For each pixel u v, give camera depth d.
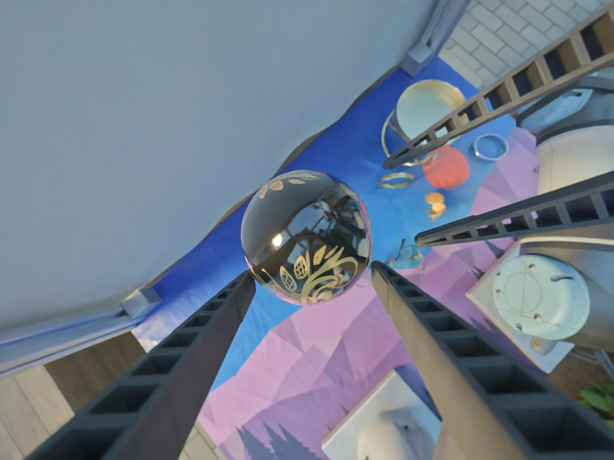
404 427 0.352
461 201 0.434
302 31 0.241
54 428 1.042
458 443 0.057
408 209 0.434
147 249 0.328
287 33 0.233
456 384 0.056
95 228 0.233
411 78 0.474
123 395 0.061
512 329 0.384
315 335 0.406
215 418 0.391
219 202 0.395
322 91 0.353
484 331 0.399
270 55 0.240
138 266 0.350
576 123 0.247
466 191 0.436
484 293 0.394
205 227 0.415
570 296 0.206
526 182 0.436
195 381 0.071
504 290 0.271
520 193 0.433
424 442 0.325
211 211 0.397
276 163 0.429
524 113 0.296
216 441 0.386
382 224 0.431
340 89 0.378
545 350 0.331
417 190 0.439
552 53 0.094
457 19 0.398
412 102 0.382
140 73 0.159
